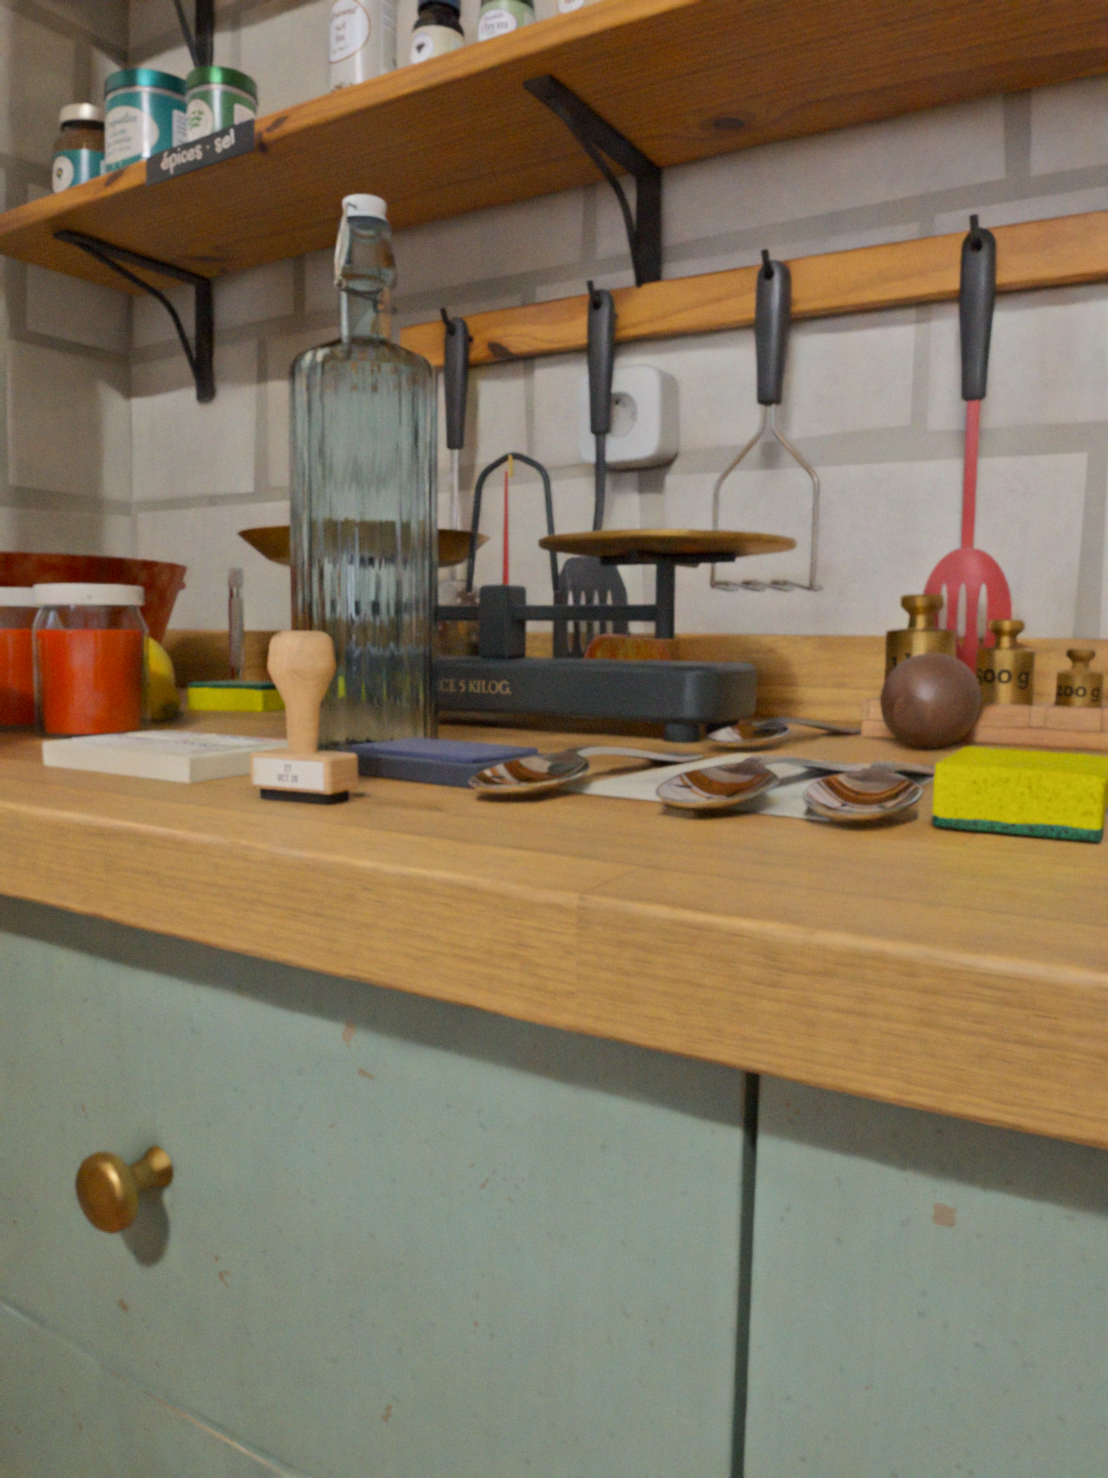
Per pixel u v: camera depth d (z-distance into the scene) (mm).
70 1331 483
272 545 792
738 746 619
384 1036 364
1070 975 223
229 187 948
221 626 1244
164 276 1193
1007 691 691
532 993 294
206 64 1178
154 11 1229
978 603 755
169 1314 441
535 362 998
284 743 542
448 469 1061
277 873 342
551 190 957
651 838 363
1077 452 768
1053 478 777
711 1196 304
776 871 314
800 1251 290
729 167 884
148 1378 454
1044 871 315
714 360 905
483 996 303
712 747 651
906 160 811
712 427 911
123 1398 466
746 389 893
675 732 677
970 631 758
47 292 1201
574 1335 333
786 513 885
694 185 901
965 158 789
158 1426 454
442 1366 363
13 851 420
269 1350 410
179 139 1055
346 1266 383
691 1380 312
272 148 870
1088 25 668
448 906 307
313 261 1129
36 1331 499
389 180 936
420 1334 367
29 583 830
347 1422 390
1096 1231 250
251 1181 406
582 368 970
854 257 814
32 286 1185
